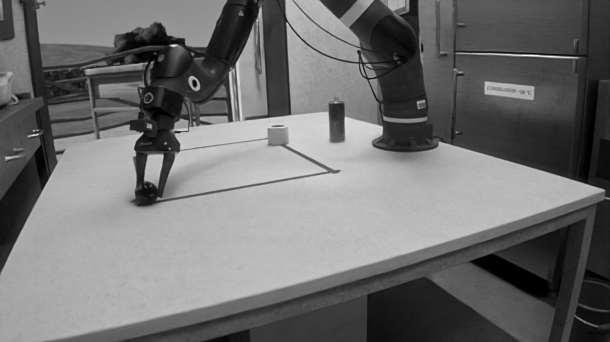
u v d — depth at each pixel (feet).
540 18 4.557
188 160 4.172
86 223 2.664
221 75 3.587
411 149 4.094
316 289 1.951
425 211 2.639
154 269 2.055
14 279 1.947
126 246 2.317
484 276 6.121
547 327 4.827
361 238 2.314
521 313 5.163
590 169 4.622
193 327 1.778
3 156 3.385
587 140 4.626
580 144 4.593
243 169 3.761
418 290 4.543
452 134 6.000
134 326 1.633
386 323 4.018
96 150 4.886
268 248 2.246
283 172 3.615
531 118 4.950
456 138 6.196
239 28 3.594
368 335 3.859
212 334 1.824
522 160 5.178
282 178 3.449
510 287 5.773
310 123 5.884
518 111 5.110
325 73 7.372
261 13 7.676
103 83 8.200
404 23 3.407
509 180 3.143
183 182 3.461
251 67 7.850
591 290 4.585
